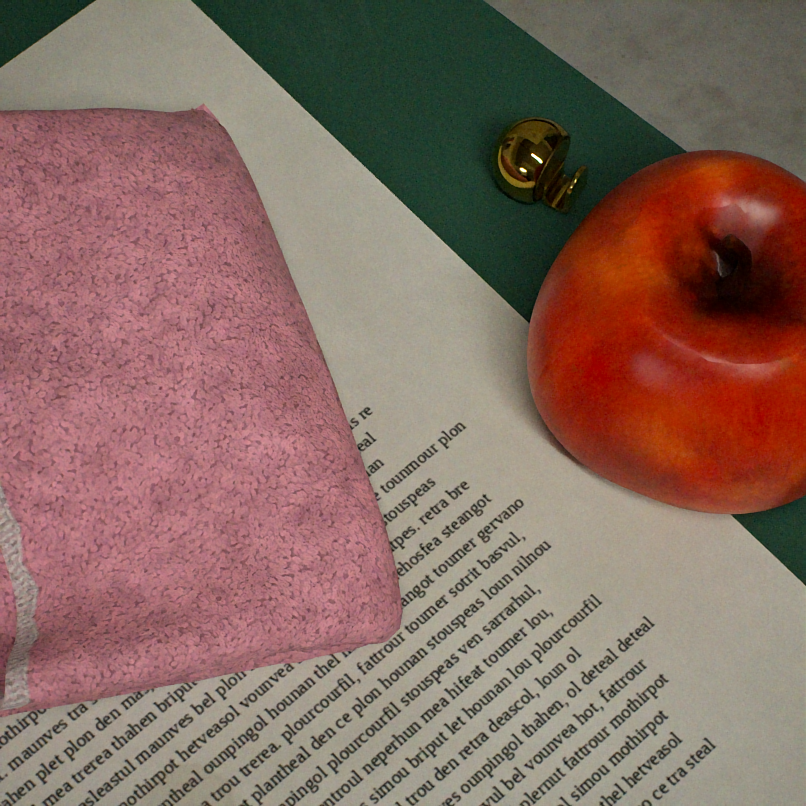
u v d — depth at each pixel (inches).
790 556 19.24
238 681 18.66
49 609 18.22
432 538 19.22
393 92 21.12
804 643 18.88
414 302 20.16
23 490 18.31
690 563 19.16
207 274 18.90
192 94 21.03
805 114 21.18
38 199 18.99
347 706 18.58
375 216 20.52
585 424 18.05
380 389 19.79
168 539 18.36
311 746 18.44
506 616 18.93
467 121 21.00
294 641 17.96
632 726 18.55
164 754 18.39
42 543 18.39
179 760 18.37
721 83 21.31
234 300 18.86
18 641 17.96
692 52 21.45
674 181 18.05
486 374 19.87
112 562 18.34
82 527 18.40
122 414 18.40
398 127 20.96
